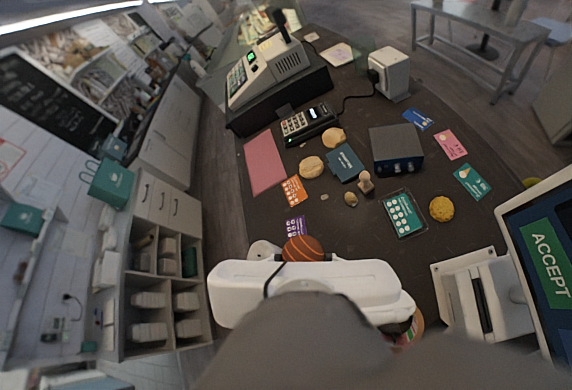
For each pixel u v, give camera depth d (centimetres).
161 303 110.4
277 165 58.9
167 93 244.0
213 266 169.7
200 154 264.8
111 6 181.1
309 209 48.2
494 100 102.9
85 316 82.5
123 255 93.5
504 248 24.2
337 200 45.8
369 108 52.7
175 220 152.4
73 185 110.6
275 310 8.3
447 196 33.9
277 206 52.9
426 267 31.0
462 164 34.4
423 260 31.8
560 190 8.1
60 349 60.0
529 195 11.0
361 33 229.7
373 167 42.6
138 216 118.4
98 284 78.1
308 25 103.3
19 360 37.6
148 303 101.3
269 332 6.7
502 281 17.8
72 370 190.8
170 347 96.4
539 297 9.3
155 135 193.8
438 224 32.9
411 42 178.3
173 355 145.5
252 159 65.1
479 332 16.8
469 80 125.4
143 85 243.8
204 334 129.0
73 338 69.5
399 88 47.3
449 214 31.5
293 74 59.2
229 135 248.6
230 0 601.5
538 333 8.7
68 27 131.1
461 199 32.1
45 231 68.2
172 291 164.0
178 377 132.0
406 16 206.9
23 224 60.6
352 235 40.8
